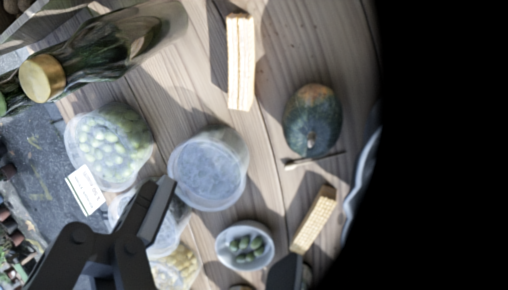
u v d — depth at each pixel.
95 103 0.466
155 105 0.385
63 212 2.342
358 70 0.168
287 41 0.229
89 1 0.391
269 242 0.283
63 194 2.247
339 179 0.199
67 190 2.189
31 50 0.535
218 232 0.355
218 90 0.310
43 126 2.129
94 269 0.096
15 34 0.374
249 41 0.244
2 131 2.588
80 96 0.485
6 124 2.496
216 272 0.371
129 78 0.403
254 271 0.312
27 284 0.086
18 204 2.901
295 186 0.251
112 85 0.430
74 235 0.092
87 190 0.490
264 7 0.238
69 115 0.521
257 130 0.282
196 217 0.381
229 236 0.335
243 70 0.257
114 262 0.090
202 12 0.295
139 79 0.391
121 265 0.087
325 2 0.182
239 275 0.335
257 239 0.287
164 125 0.384
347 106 0.185
